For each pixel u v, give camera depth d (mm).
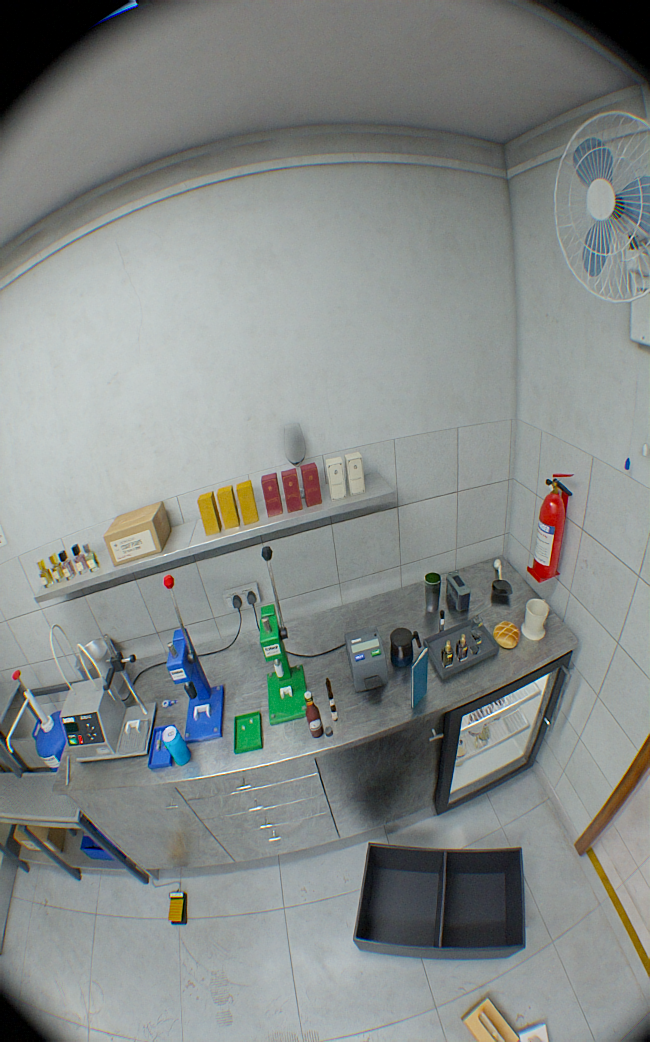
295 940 1215
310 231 986
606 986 713
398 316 1173
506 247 1118
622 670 1013
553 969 883
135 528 1084
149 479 1200
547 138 716
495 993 889
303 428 1272
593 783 1181
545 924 1056
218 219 898
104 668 1265
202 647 1518
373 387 1266
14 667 1333
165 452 1178
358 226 1008
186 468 1223
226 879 1455
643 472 825
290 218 953
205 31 316
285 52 448
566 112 587
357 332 1170
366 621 1521
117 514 1215
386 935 1193
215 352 1086
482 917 1168
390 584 1649
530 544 1530
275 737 1128
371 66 534
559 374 1108
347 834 1473
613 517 991
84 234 764
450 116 771
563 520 1210
